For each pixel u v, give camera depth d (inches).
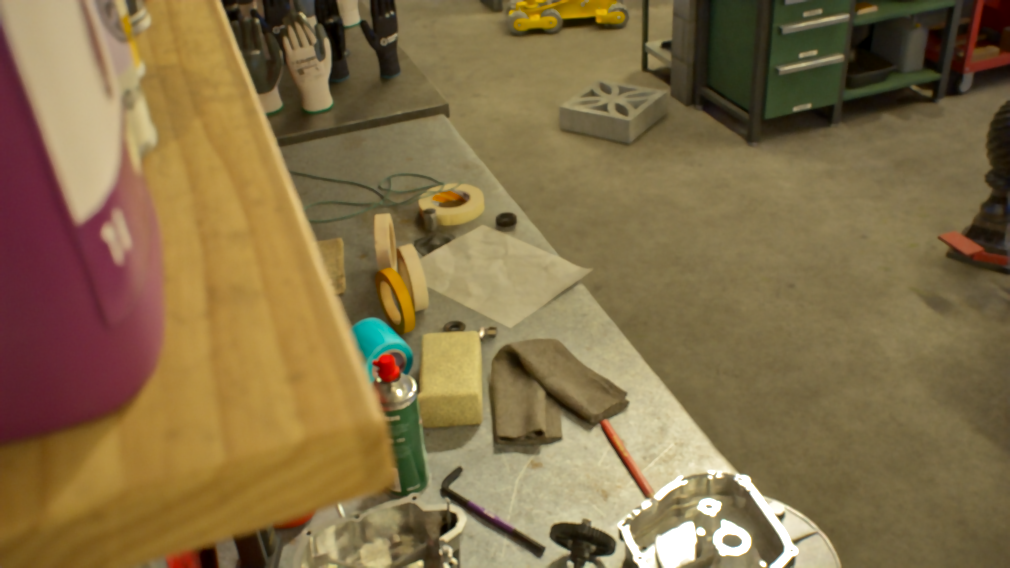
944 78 167.70
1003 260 119.55
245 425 8.38
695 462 50.49
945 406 104.47
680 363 113.70
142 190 9.78
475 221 73.71
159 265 9.77
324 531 38.83
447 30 221.47
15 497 7.82
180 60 16.55
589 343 59.76
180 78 15.80
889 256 130.02
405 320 59.64
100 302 7.97
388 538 40.93
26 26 6.92
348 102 95.38
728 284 126.93
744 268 129.89
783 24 149.36
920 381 108.18
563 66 197.44
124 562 8.08
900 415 103.75
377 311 64.26
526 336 60.78
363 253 70.75
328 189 79.87
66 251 7.61
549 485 49.83
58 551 7.79
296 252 10.82
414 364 59.14
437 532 39.94
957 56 171.09
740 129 166.62
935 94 169.64
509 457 51.79
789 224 138.78
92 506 7.73
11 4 6.77
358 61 105.10
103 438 8.36
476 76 195.95
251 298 10.08
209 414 8.54
